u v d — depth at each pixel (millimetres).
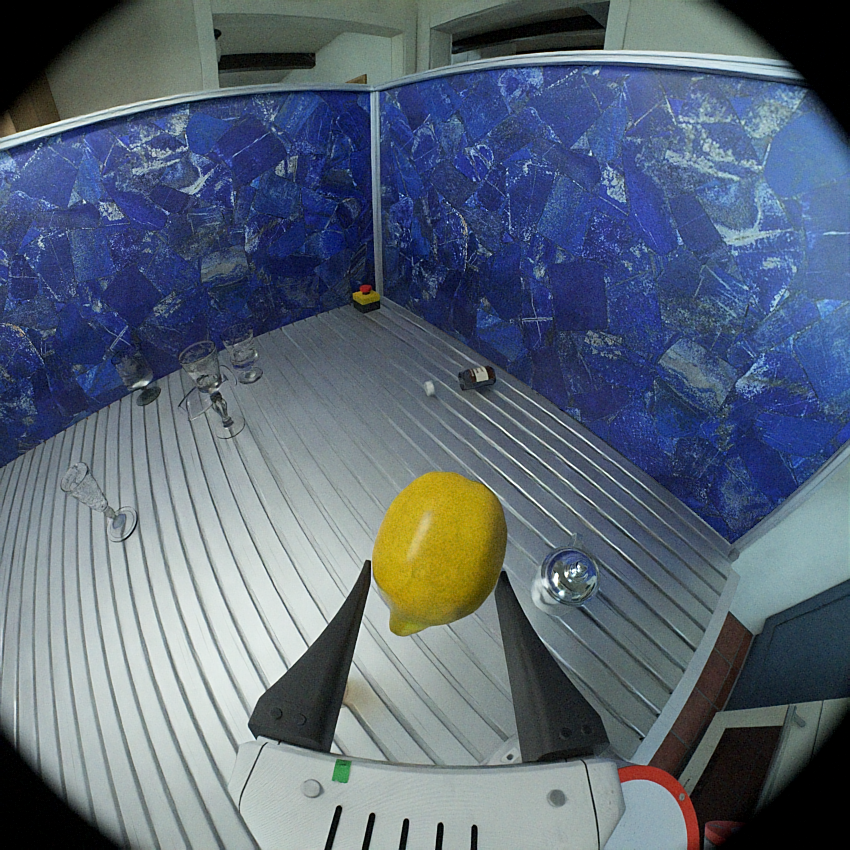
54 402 608
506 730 314
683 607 408
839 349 237
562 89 376
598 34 1019
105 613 366
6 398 494
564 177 481
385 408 742
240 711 312
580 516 552
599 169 422
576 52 304
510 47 1417
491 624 424
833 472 272
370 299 1049
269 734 78
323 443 665
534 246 614
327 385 797
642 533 518
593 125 381
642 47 489
